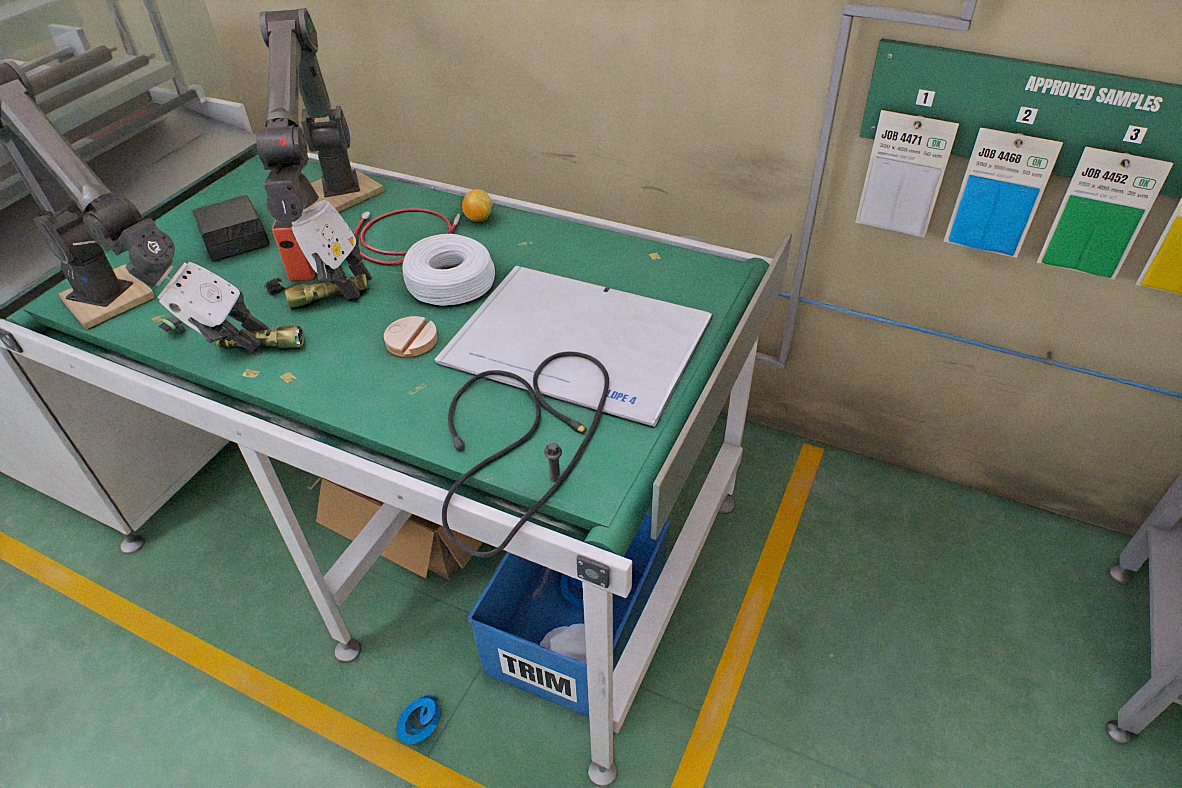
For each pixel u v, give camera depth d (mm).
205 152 1914
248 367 1383
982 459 2086
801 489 2179
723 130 1809
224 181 1866
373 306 1499
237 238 1615
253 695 1788
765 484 2195
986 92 1501
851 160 1724
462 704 1765
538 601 1945
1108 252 1559
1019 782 1608
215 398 1413
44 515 2175
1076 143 1488
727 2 1621
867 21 1529
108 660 1856
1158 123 1406
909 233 1721
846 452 2272
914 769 1635
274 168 1353
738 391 1845
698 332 1403
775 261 1398
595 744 1539
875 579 1968
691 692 1772
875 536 2061
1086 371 1756
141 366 1481
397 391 1329
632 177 1997
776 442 2306
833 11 1545
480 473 1196
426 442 1244
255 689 1799
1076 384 1829
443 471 1217
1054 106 1465
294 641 1885
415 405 1304
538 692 1756
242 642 1885
